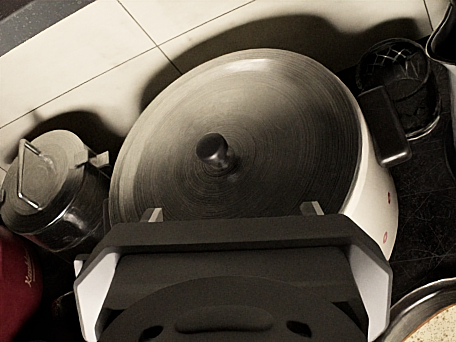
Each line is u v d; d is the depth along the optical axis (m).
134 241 0.218
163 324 0.138
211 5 0.634
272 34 0.682
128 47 0.666
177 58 0.692
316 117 0.506
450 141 0.613
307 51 0.713
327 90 0.519
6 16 0.319
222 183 0.517
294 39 0.694
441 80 0.673
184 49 0.682
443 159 0.628
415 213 0.615
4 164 0.803
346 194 0.465
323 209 0.468
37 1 0.313
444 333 0.517
